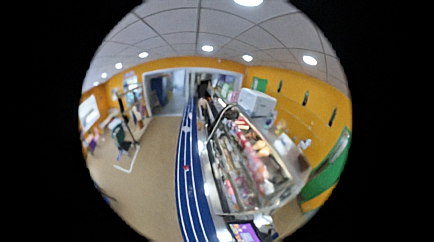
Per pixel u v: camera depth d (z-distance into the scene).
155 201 0.670
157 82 3.262
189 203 0.465
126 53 0.477
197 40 1.000
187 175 0.754
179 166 0.833
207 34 0.771
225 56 2.172
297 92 1.161
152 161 1.476
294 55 0.525
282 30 0.228
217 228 0.239
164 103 4.028
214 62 2.688
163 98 3.840
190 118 1.769
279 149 0.332
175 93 6.845
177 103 4.797
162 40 0.717
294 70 1.056
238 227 0.183
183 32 0.632
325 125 0.465
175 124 2.982
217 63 2.734
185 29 0.561
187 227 0.202
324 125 0.492
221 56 2.247
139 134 1.882
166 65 2.260
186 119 1.753
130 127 2.200
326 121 0.441
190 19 0.356
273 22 0.191
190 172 0.797
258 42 0.729
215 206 0.478
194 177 0.750
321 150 0.477
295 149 0.319
